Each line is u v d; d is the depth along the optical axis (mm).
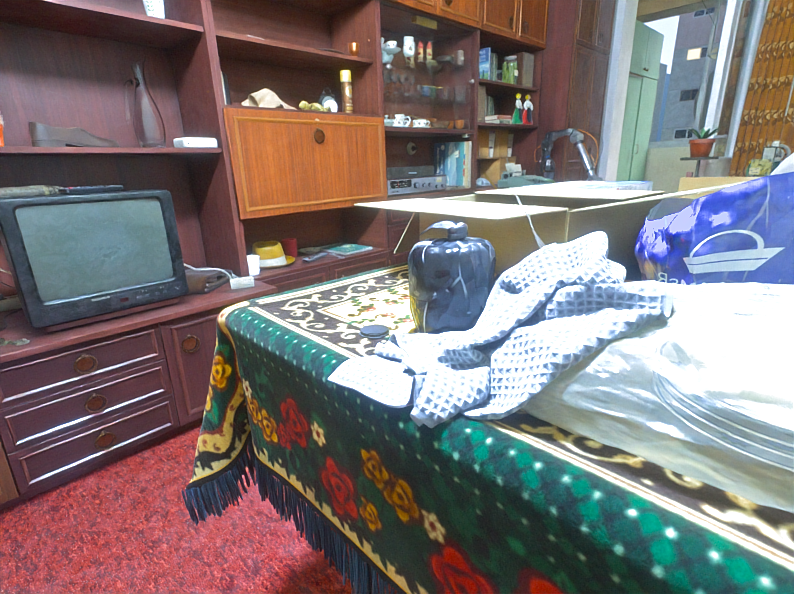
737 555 245
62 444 1377
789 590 227
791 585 229
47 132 1513
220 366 717
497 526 347
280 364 565
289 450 619
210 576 1100
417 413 358
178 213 2072
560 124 3483
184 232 2106
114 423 1467
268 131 1908
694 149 2430
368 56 2322
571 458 328
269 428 648
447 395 378
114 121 1832
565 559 306
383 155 2413
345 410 470
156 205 1493
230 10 2079
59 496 1392
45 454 1352
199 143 1752
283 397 593
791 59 2882
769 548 254
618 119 3964
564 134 3211
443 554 409
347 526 539
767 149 2604
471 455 349
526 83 3455
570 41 3298
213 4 2023
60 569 1142
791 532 272
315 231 2647
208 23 1682
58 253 1324
